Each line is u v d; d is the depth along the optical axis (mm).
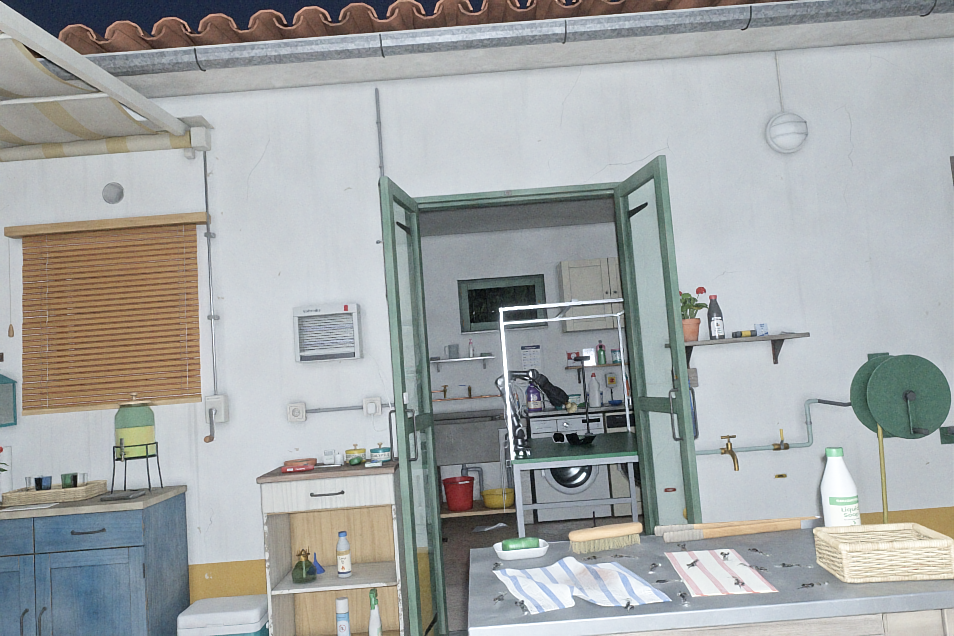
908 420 3184
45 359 3375
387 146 3509
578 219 6375
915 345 3415
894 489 3361
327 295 3451
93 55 3223
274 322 3442
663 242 2974
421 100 3526
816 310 3431
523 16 3279
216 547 3359
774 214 3470
